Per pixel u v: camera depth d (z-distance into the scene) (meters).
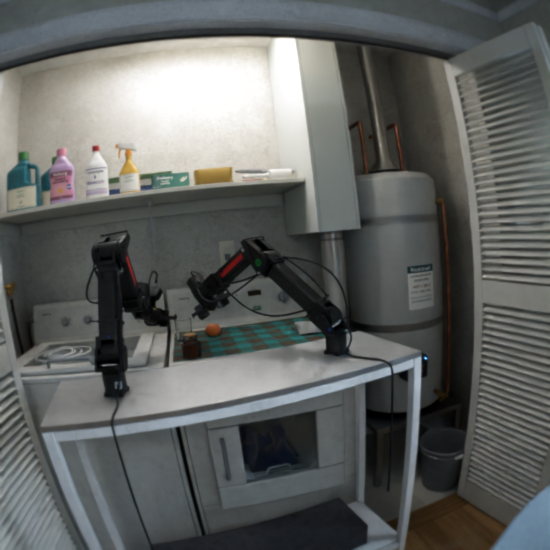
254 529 1.150
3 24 0.867
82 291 1.920
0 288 1.017
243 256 1.250
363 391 1.325
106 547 1.243
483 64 1.120
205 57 1.958
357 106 2.170
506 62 1.026
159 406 0.828
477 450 1.394
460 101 1.292
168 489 1.283
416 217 1.679
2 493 0.772
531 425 1.122
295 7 1.068
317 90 1.601
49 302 1.882
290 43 1.620
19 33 0.875
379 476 1.740
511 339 1.229
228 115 2.016
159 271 2.004
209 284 1.348
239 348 1.400
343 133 1.641
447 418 2.072
